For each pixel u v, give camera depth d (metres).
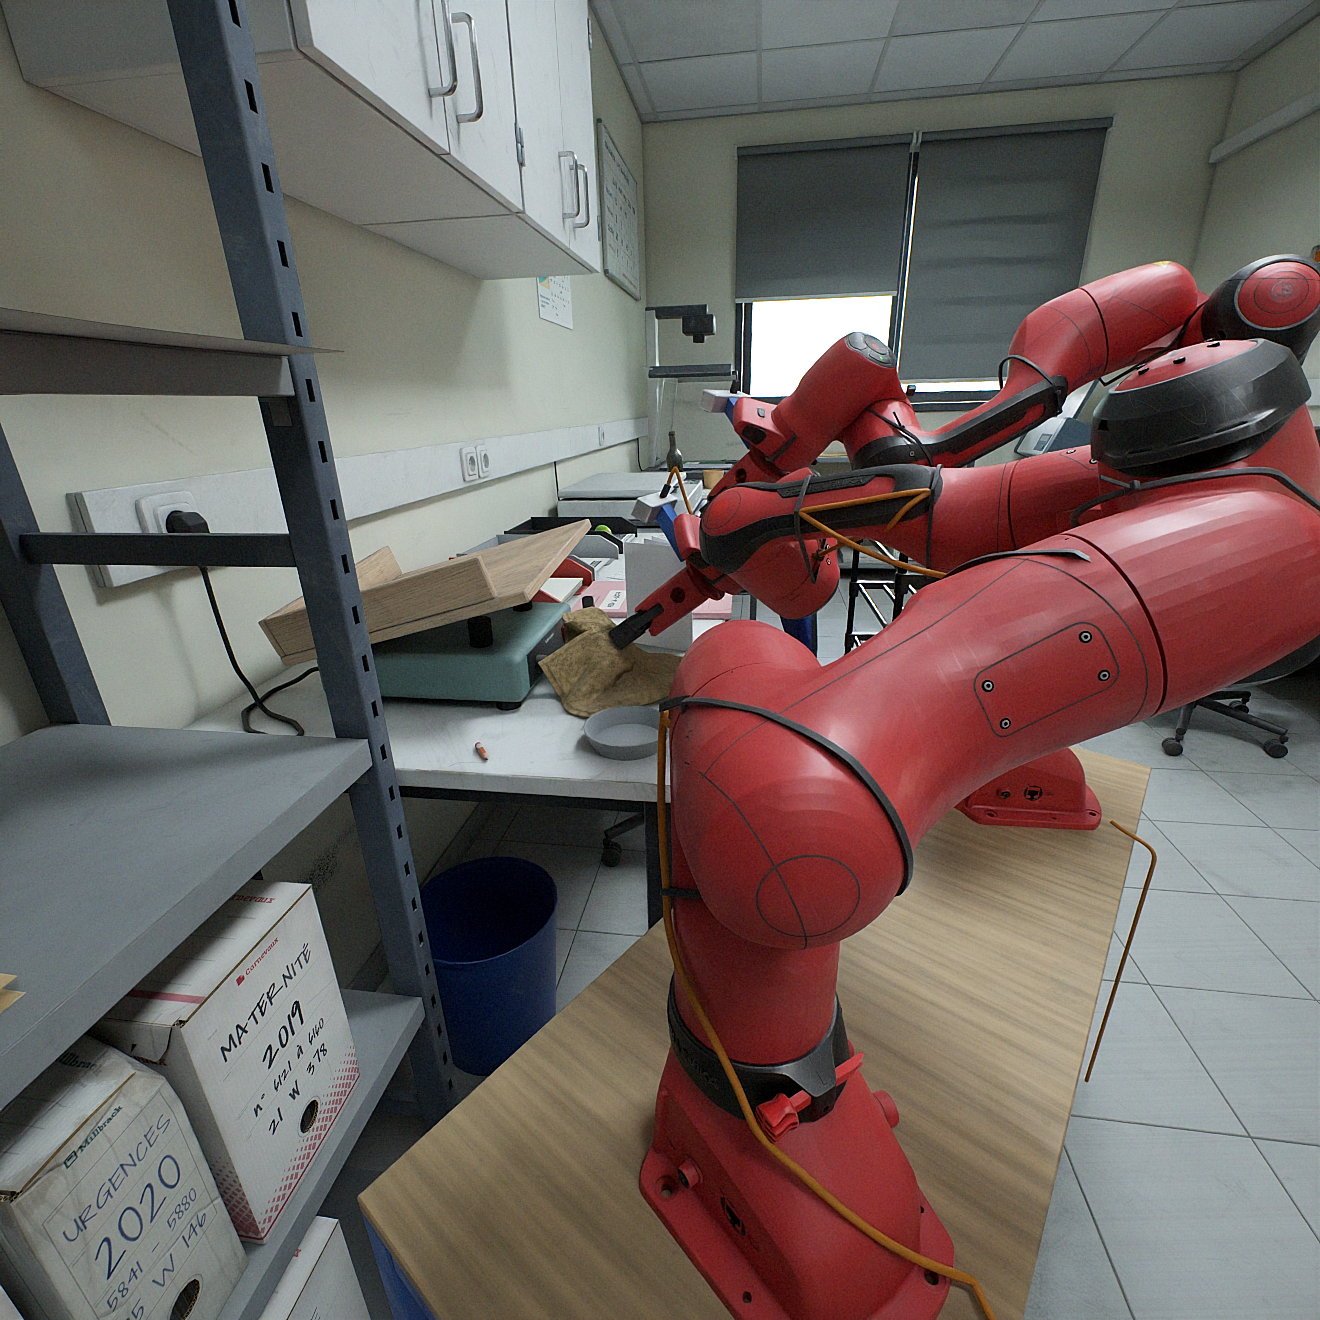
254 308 0.520
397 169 0.952
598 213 2.983
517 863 1.295
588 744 0.812
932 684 0.312
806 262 3.989
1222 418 0.352
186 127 0.797
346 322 1.215
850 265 3.961
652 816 0.774
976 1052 0.561
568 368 2.602
